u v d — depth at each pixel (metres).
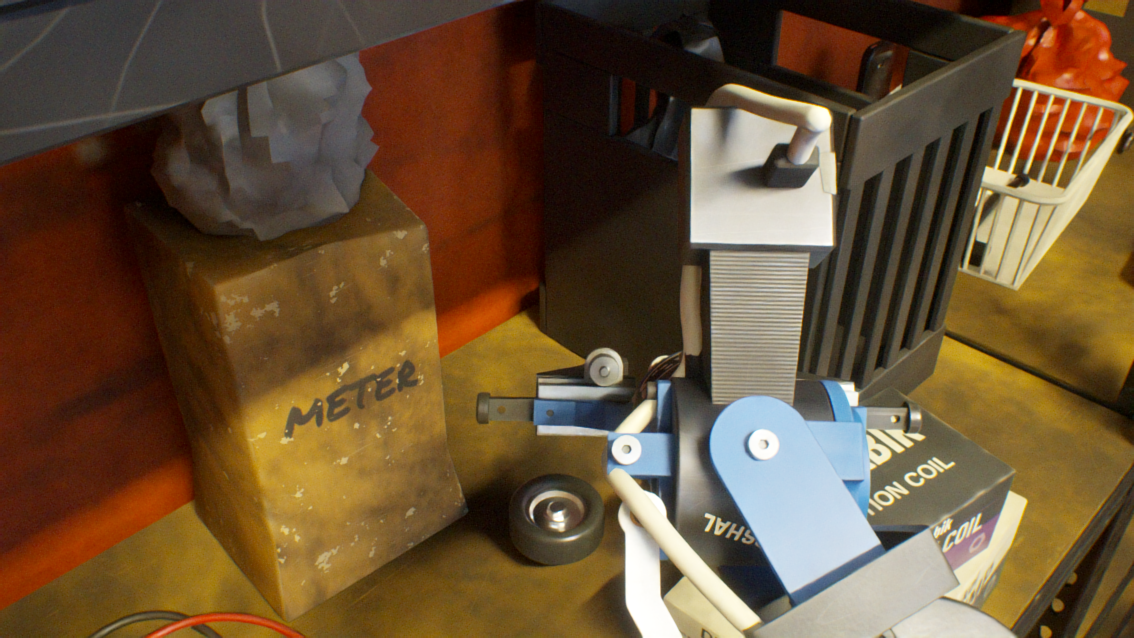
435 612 0.623
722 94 0.288
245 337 0.507
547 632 0.611
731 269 0.284
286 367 0.530
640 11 0.762
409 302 0.570
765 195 0.284
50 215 0.560
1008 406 0.781
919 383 0.798
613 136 0.695
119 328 0.621
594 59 0.674
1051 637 0.915
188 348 0.543
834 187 0.285
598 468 0.725
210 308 0.496
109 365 0.626
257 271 0.496
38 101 0.074
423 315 0.583
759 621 0.252
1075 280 0.923
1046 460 0.732
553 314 0.832
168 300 0.542
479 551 0.663
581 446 0.744
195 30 0.080
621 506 0.280
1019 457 0.735
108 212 0.584
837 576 0.263
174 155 0.483
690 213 0.283
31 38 0.072
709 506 0.281
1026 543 0.669
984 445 0.745
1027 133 1.098
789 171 0.270
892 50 1.057
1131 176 1.087
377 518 0.629
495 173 0.807
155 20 0.078
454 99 0.742
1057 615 0.900
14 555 0.633
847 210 0.581
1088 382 0.804
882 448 0.545
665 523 0.268
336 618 0.619
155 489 0.692
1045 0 1.055
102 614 0.622
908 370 0.767
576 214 0.756
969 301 0.896
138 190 0.592
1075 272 0.934
